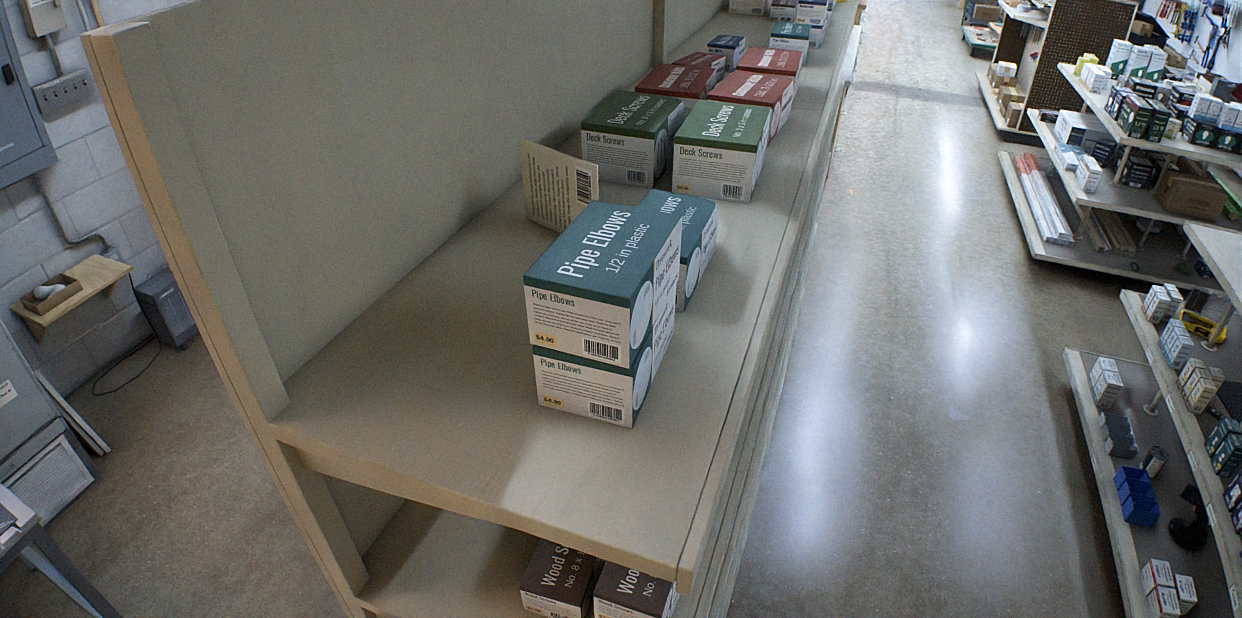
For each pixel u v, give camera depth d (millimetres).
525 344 635
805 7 1577
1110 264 3192
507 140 903
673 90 1076
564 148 1059
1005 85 5770
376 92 632
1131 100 2857
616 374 511
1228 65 5723
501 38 832
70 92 2311
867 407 2565
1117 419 2233
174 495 2177
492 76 831
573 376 529
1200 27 6388
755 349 626
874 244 3642
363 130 626
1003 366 2760
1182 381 1888
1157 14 7474
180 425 2465
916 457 2344
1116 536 1847
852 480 2263
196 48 435
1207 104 2748
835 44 1662
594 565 702
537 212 833
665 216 565
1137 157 3194
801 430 2466
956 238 3703
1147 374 2474
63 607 1771
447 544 779
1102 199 3059
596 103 1190
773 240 805
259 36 485
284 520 2113
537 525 469
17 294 2297
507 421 549
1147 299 2240
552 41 971
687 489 490
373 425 545
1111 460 2106
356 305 670
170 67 419
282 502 2175
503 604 715
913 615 1832
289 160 545
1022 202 3778
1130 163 3156
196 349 2867
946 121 5386
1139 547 1809
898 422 2494
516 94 901
